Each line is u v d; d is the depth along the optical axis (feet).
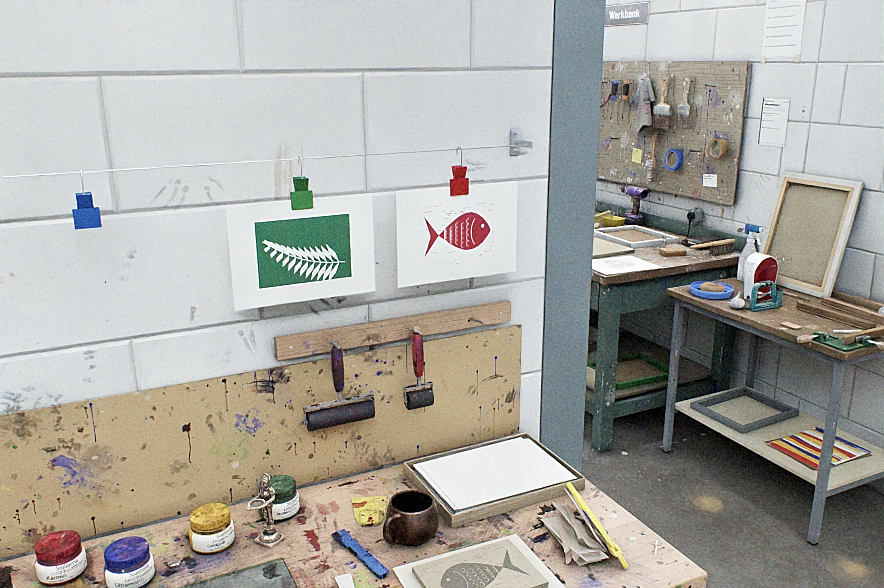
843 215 10.528
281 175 5.131
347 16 5.048
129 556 4.615
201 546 4.965
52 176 4.537
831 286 10.616
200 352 5.203
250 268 4.969
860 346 8.897
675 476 11.261
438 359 6.030
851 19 10.219
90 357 4.897
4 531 4.929
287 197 5.194
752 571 9.164
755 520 10.174
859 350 8.840
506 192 5.657
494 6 5.482
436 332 5.905
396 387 5.928
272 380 5.465
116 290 4.860
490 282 6.075
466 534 5.189
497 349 6.253
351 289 5.320
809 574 9.103
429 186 5.639
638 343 14.325
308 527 5.281
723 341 12.542
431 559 4.912
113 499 5.185
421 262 5.504
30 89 4.376
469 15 5.426
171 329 5.075
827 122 10.743
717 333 12.638
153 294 4.966
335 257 5.206
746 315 10.070
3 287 4.577
